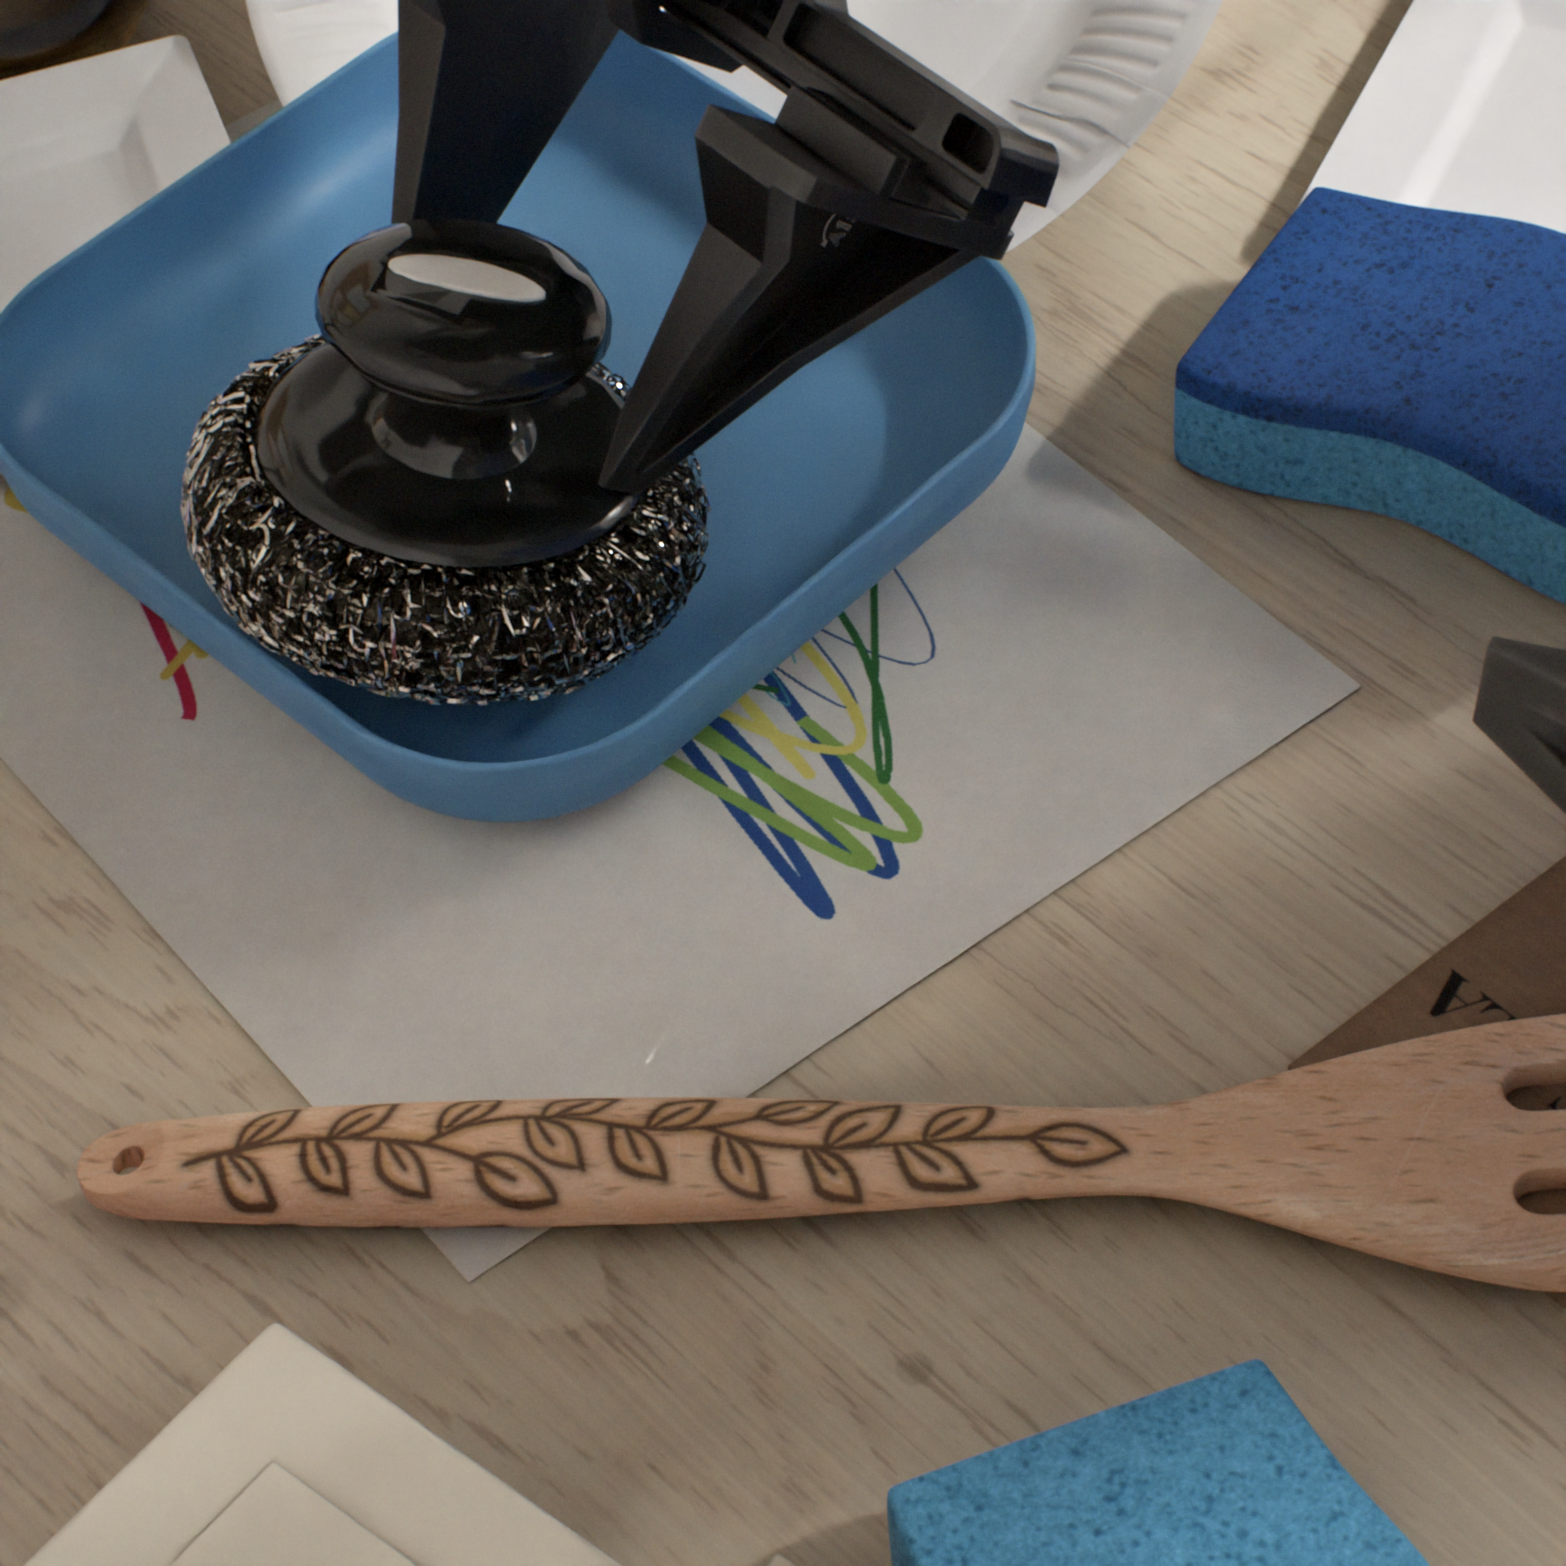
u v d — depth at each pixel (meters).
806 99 0.652
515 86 0.728
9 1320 0.634
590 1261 0.634
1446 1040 0.639
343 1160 0.632
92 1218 0.647
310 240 0.797
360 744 0.684
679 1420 0.612
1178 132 0.824
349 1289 0.634
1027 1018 0.663
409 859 0.696
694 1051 0.662
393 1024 0.670
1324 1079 0.635
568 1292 0.630
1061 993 0.666
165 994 0.679
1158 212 0.807
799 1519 0.598
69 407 0.769
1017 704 0.712
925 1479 0.570
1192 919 0.675
